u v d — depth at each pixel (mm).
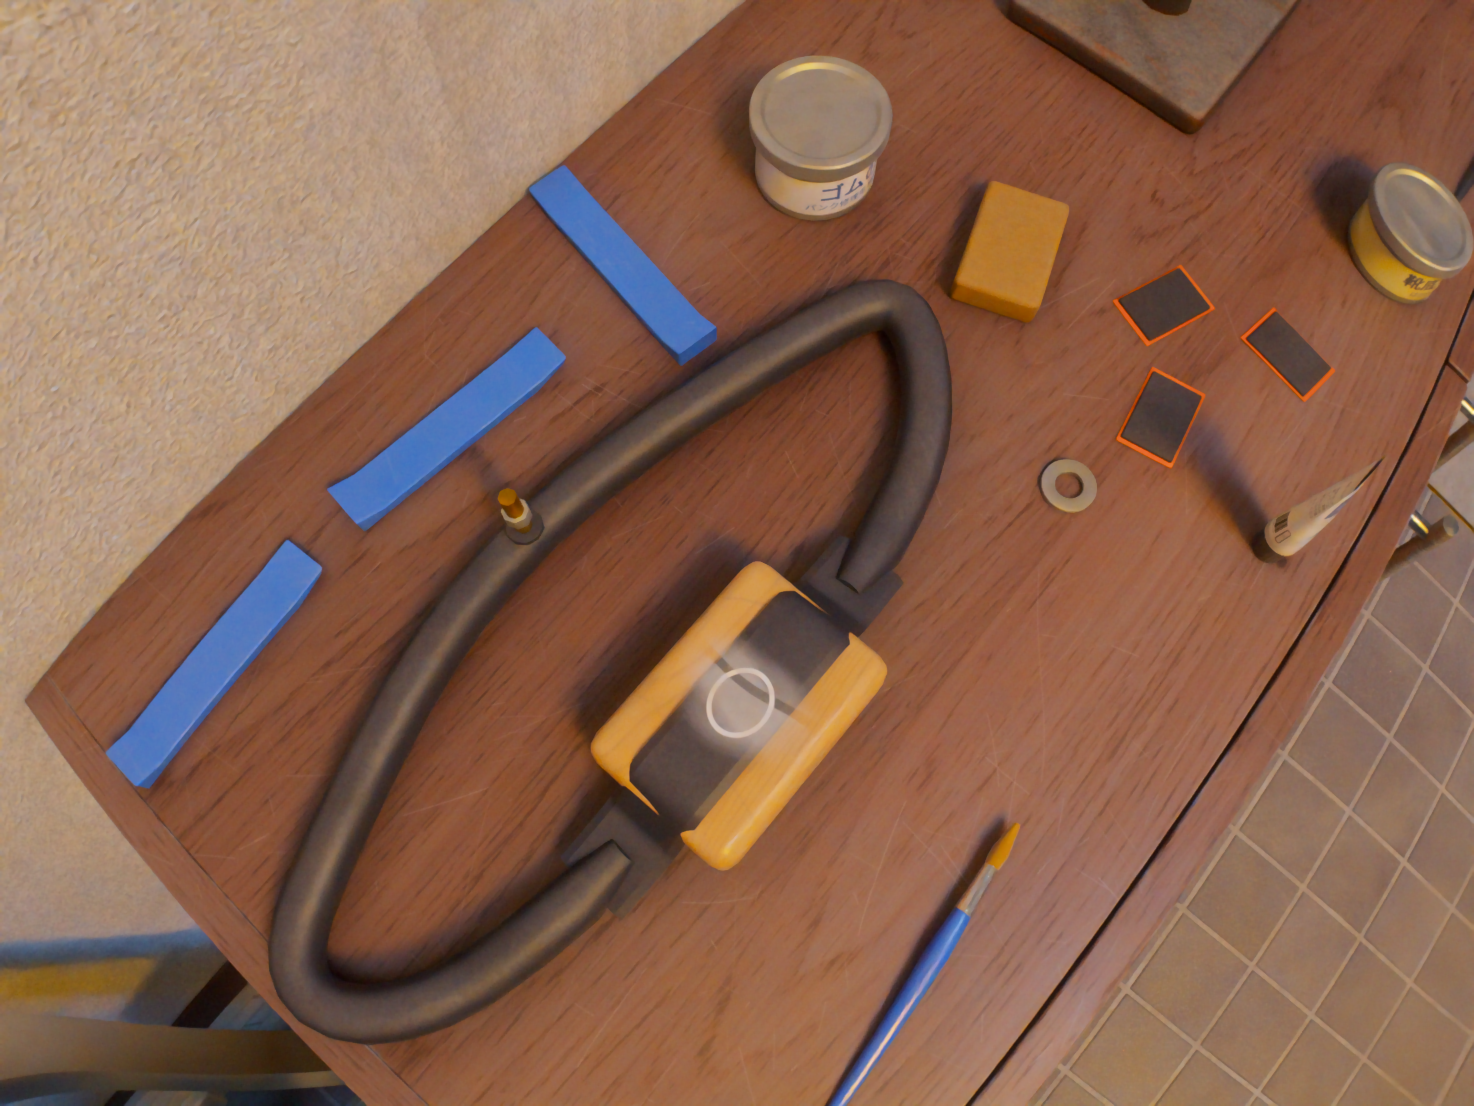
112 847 564
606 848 377
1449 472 1326
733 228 484
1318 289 474
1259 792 1200
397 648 423
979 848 396
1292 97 513
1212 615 424
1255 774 405
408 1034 360
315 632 425
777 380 446
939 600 427
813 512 440
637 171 495
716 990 381
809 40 520
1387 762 1205
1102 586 429
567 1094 370
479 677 419
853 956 385
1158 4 504
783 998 380
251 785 406
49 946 557
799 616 380
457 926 389
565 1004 380
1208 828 399
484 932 388
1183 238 482
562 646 422
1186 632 422
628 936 387
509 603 428
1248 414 453
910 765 406
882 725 411
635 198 490
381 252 439
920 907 390
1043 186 491
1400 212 442
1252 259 478
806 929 388
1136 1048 1111
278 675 419
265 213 370
